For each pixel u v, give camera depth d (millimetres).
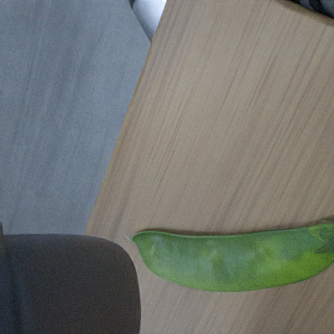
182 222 172
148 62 166
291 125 149
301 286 157
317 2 962
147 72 167
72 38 1269
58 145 1353
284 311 161
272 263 155
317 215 151
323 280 154
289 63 146
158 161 171
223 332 173
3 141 1439
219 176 162
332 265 151
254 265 158
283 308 161
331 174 147
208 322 175
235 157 159
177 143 167
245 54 151
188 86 161
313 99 145
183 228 172
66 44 1280
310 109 146
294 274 153
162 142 169
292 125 149
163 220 175
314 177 149
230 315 170
